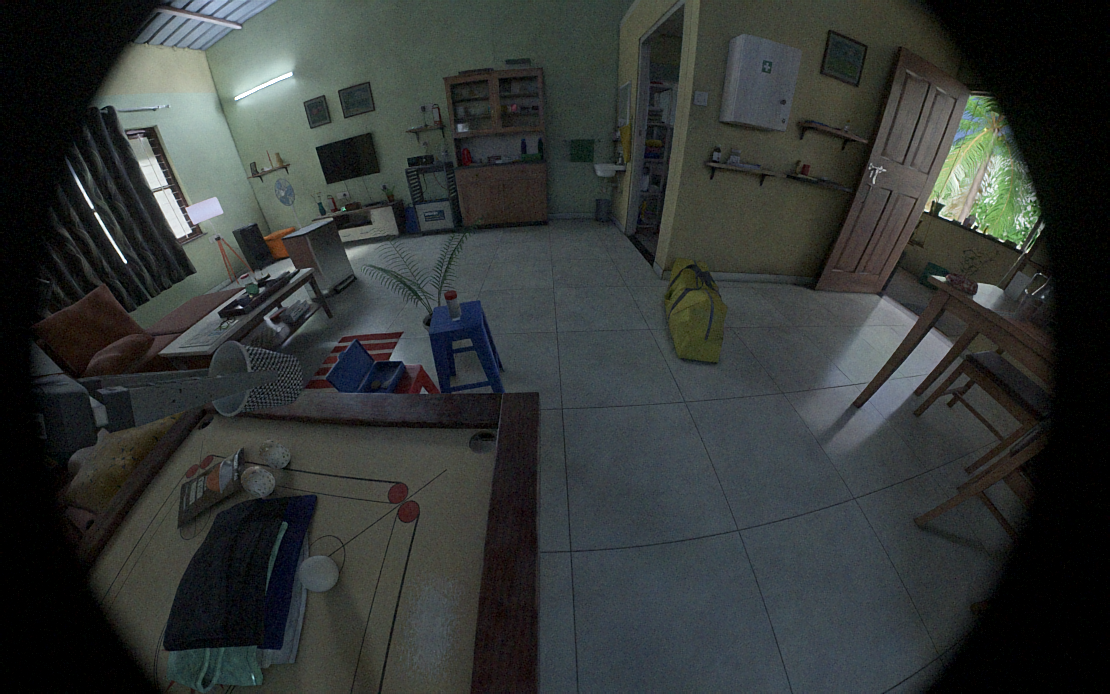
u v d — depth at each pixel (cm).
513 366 149.6
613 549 79.3
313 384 141.2
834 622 50.3
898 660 36.0
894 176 140.4
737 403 121.9
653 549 78.0
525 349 160.5
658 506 89.0
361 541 29.7
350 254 334.9
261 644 17.1
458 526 32.1
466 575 27.5
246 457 37.8
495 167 314.8
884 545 61.9
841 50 104.3
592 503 91.9
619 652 56.6
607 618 63.8
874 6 80.2
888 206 156.4
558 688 50.7
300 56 230.2
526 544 28.9
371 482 36.4
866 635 44.5
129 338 93.4
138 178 161.3
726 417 116.2
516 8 226.4
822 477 87.3
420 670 19.6
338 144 305.7
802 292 210.9
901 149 126.8
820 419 108.9
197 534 26.2
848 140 138.8
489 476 37.6
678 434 111.7
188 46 167.5
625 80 253.1
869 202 157.6
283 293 153.0
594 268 247.2
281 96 256.6
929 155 123.3
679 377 137.9
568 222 378.7
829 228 188.1
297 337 182.4
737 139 154.6
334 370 67.3
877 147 130.4
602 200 375.2
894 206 155.8
